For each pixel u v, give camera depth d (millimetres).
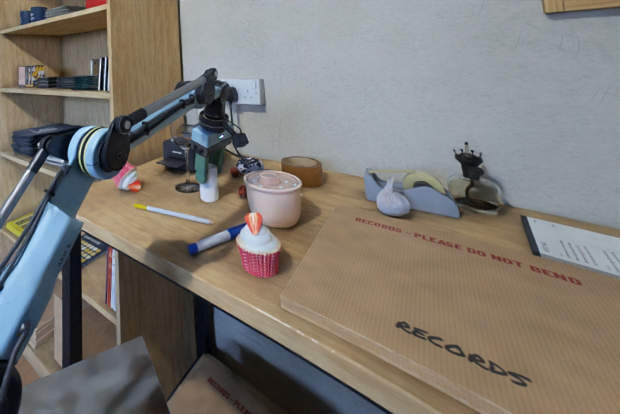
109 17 1034
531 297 429
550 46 677
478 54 740
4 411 301
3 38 1638
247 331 1090
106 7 1051
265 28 1073
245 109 1113
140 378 537
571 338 376
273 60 1051
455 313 401
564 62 666
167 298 1110
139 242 589
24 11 1625
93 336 1216
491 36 728
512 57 708
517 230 602
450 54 770
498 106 719
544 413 305
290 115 1010
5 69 1632
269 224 617
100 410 495
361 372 351
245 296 448
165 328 1091
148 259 559
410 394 326
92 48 1682
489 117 727
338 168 917
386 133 846
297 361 984
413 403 324
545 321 395
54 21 1278
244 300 441
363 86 882
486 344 363
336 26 930
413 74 813
